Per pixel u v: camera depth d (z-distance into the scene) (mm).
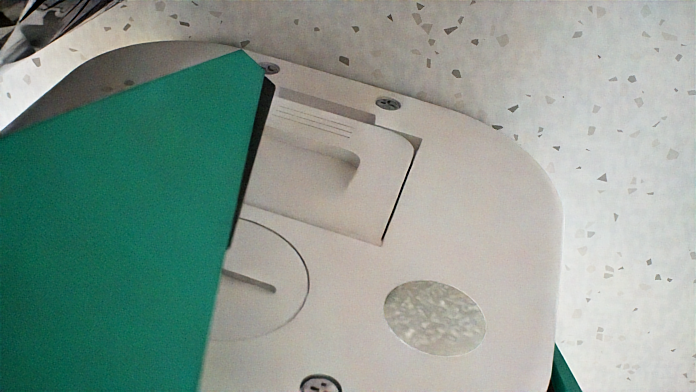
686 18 93
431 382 69
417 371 70
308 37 109
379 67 109
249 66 77
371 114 103
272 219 83
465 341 74
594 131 106
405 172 94
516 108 107
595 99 103
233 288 74
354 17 106
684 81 98
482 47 103
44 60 123
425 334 74
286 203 85
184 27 113
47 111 91
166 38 115
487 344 74
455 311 77
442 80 108
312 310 74
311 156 96
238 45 113
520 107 107
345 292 76
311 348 70
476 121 107
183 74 60
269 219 83
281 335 70
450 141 101
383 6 104
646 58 98
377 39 107
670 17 94
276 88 104
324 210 86
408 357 71
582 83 102
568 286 122
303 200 86
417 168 95
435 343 73
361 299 76
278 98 102
